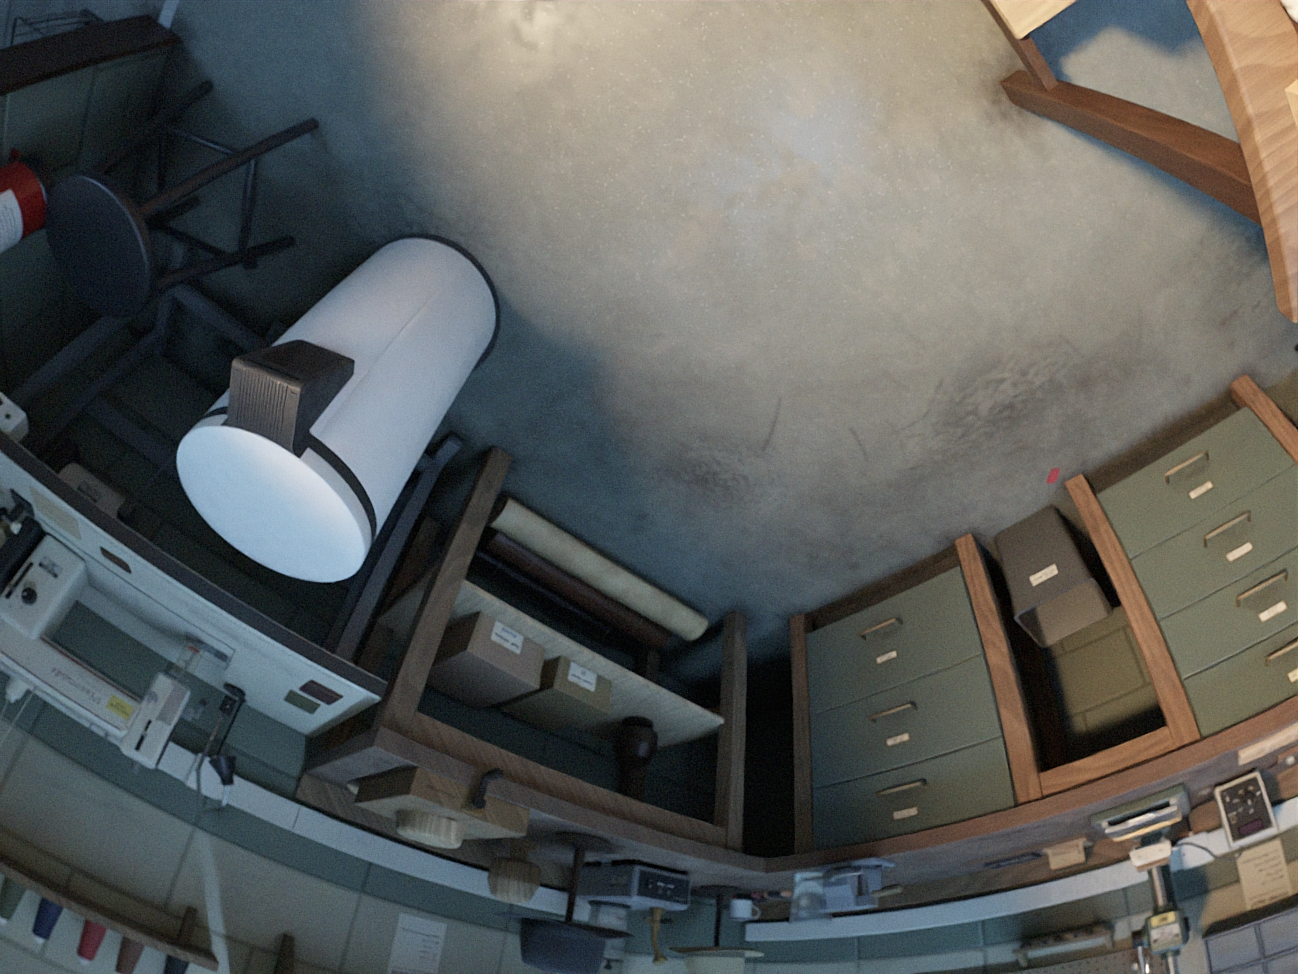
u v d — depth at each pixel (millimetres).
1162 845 847
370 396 839
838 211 1044
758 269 1155
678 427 1471
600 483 1639
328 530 783
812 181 1010
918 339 1216
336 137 1001
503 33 856
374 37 855
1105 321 1095
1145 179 854
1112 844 1179
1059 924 1160
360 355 856
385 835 1312
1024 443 1372
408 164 1045
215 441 682
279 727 1266
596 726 1847
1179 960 843
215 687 1193
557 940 984
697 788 2176
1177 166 447
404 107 959
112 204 636
